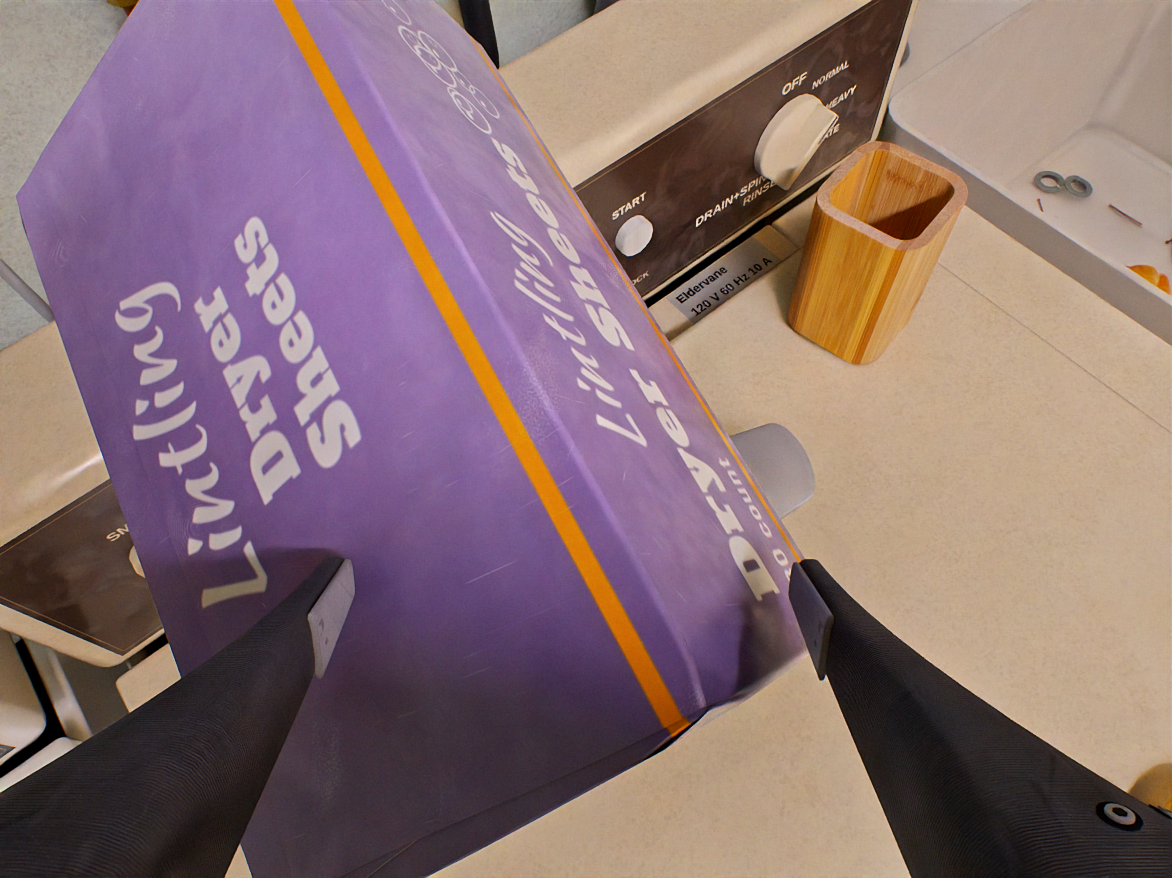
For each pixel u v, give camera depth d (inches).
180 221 6.24
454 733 4.80
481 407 4.76
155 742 3.20
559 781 4.47
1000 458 19.96
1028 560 18.71
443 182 5.21
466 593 4.78
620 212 19.78
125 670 24.75
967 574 18.65
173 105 6.33
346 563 4.99
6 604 15.75
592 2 26.59
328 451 5.38
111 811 2.85
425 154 5.26
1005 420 20.44
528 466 4.59
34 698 18.99
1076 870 2.64
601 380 5.28
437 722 4.86
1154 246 41.57
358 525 5.23
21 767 18.80
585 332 5.56
